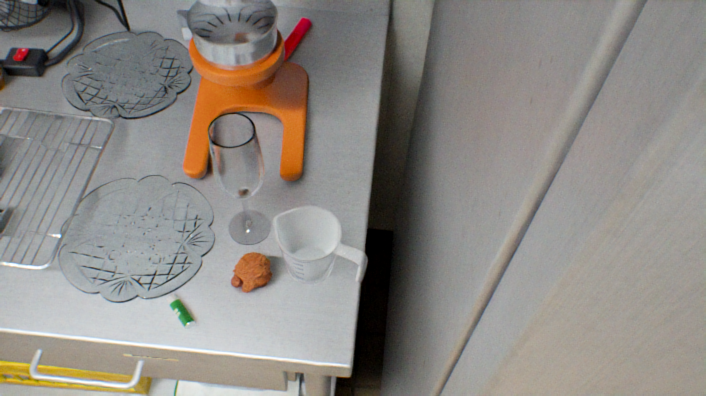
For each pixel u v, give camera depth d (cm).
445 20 87.7
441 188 70.7
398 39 123.4
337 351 79.6
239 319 81.6
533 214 33.2
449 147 67.3
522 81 36.0
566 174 26.0
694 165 18.3
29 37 109.4
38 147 92.5
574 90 26.2
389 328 144.5
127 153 96.0
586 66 25.0
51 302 82.0
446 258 60.2
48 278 83.9
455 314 51.1
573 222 24.5
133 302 82.4
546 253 27.7
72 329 80.0
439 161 75.9
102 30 111.0
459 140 60.0
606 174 21.6
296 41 109.3
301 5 115.5
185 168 91.7
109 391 140.0
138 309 81.8
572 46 27.1
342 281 85.1
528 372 33.7
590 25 25.0
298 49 110.0
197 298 83.0
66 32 110.4
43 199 90.8
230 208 91.0
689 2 16.9
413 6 116.5
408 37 122.7
